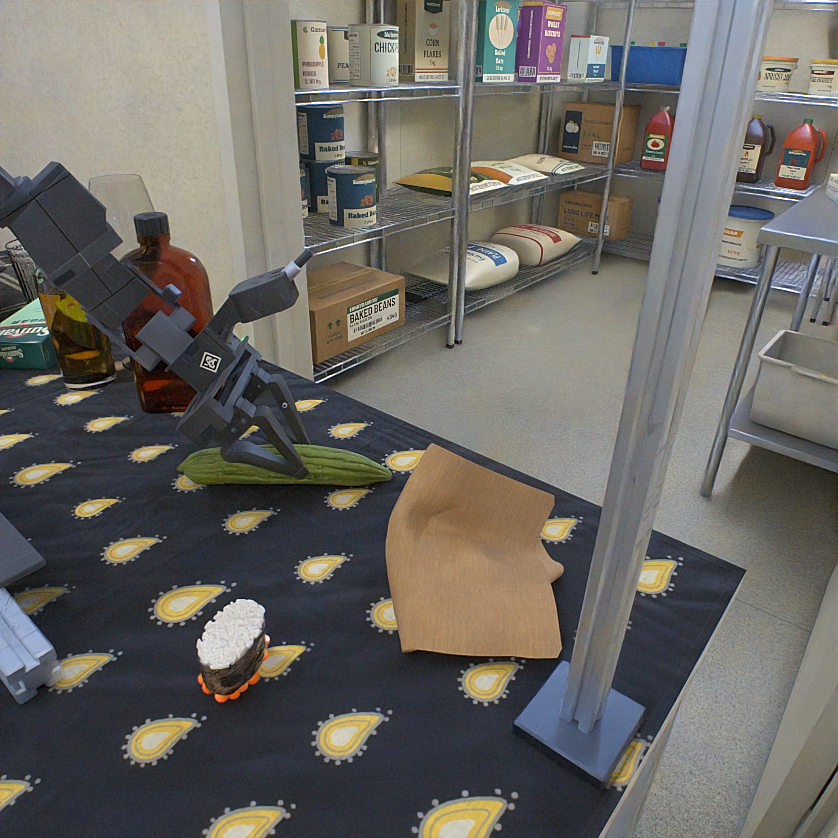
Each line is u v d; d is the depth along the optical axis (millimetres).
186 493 580
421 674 415
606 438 2096
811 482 1893
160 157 955
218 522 546
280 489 588
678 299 240
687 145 217
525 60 2708
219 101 795
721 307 3229
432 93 2785
